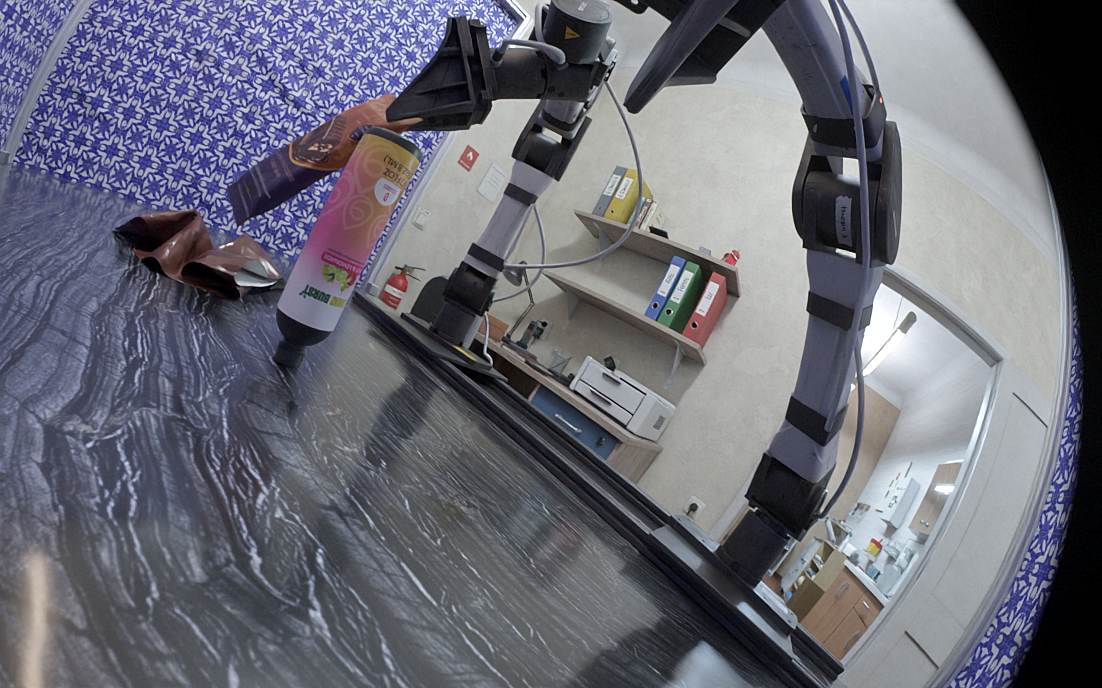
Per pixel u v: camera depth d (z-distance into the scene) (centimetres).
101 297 23.7
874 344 267.1
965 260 50.4
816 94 12.8
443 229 209.8
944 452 128.9
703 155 163.5
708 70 7.5
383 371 46.1
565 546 27.9
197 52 55.9
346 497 20.6
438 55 27.3
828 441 22.3
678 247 147.4
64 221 32.5
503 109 186.6
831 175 16.6
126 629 7.8
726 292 143.4
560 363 202.3
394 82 84.7
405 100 29.7
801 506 24.9
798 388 24.8
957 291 57.3
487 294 64.7
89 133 51.6
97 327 20.2
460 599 17.4
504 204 59.3
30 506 8.4
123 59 46.6
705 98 161.1
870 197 13.4
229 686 8.3
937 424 157.8
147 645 7.8
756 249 141.9
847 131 12.8
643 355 179.5
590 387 154.5
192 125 65.6
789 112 122.2
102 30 38.7
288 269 79.1
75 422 13.0
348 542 17.4
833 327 20.0
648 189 178.0
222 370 25.6
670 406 157.2
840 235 17.3
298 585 13.5
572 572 24.7
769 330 135.3
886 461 268.1
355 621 13.3
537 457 44.7
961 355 123.7
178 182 70.9
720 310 149.4
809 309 22.1
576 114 45.6
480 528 24.7
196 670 8.2
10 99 29.5
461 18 25.4
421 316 162.5
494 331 192.1
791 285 128.3
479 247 62.5
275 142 78.8
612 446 128.1
